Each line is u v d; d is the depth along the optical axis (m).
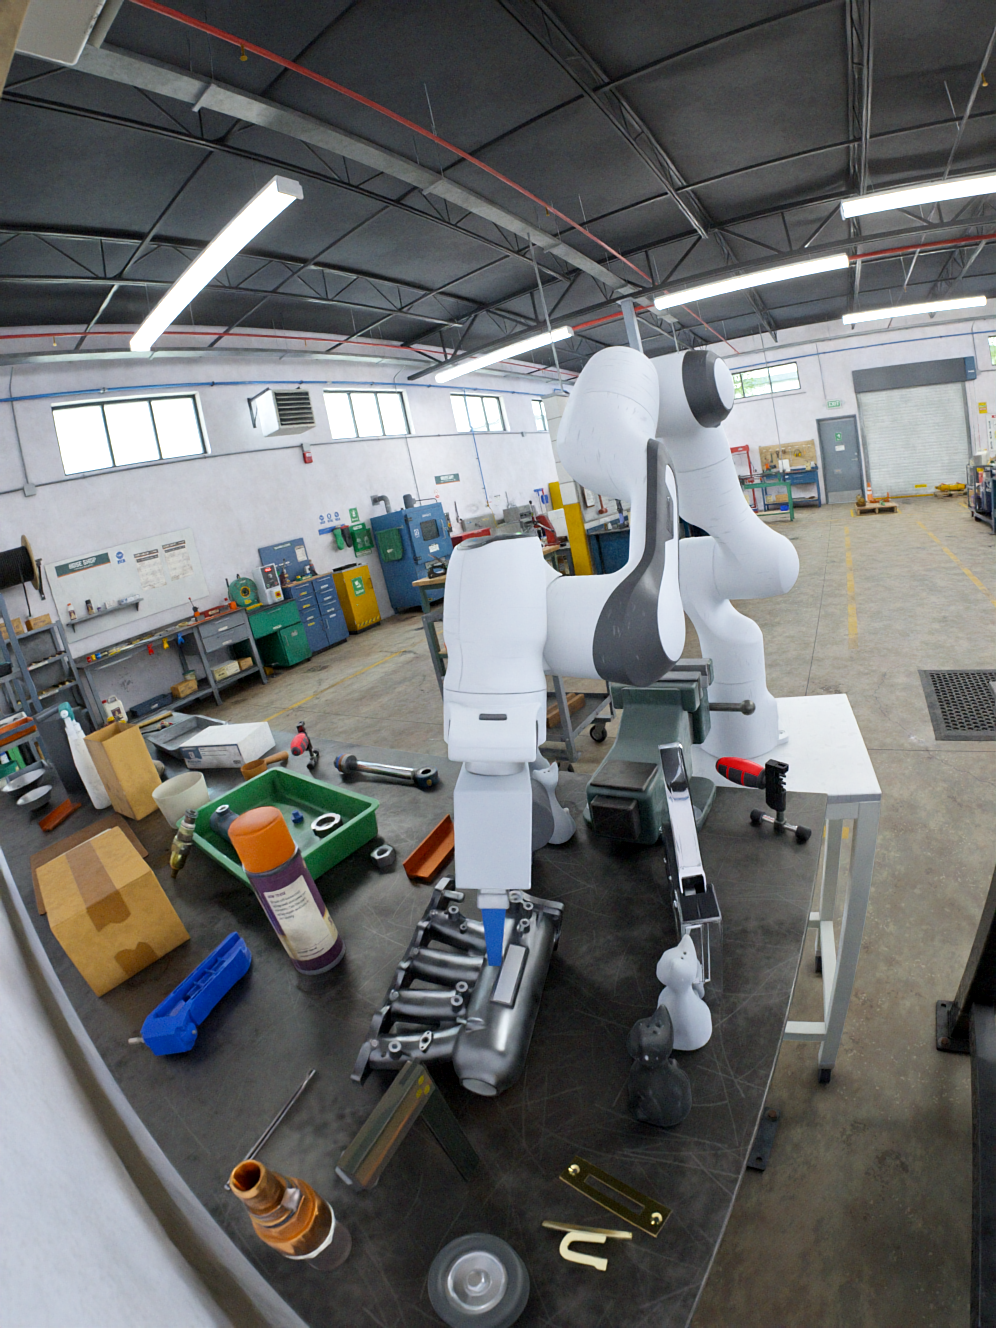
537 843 0.445
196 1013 0.470
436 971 0.476
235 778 1.134
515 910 0.494
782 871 0.564
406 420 8.766
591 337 10.509
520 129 2.922
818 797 0.675
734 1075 0.351
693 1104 0.337
